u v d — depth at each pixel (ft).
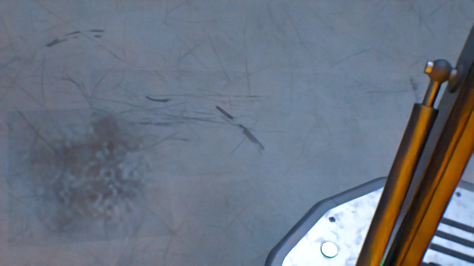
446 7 5.243
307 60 4.776
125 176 4.102
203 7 4.915
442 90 4.791
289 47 4.818
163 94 4.460
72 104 4.327
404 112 4.642
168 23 4.791
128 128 4.286
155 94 4.452
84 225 3.900
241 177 4.203
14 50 4.491
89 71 4.481
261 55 4.746
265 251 3.960
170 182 4.120
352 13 5.077
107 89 4.423
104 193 4.024
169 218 3.992
